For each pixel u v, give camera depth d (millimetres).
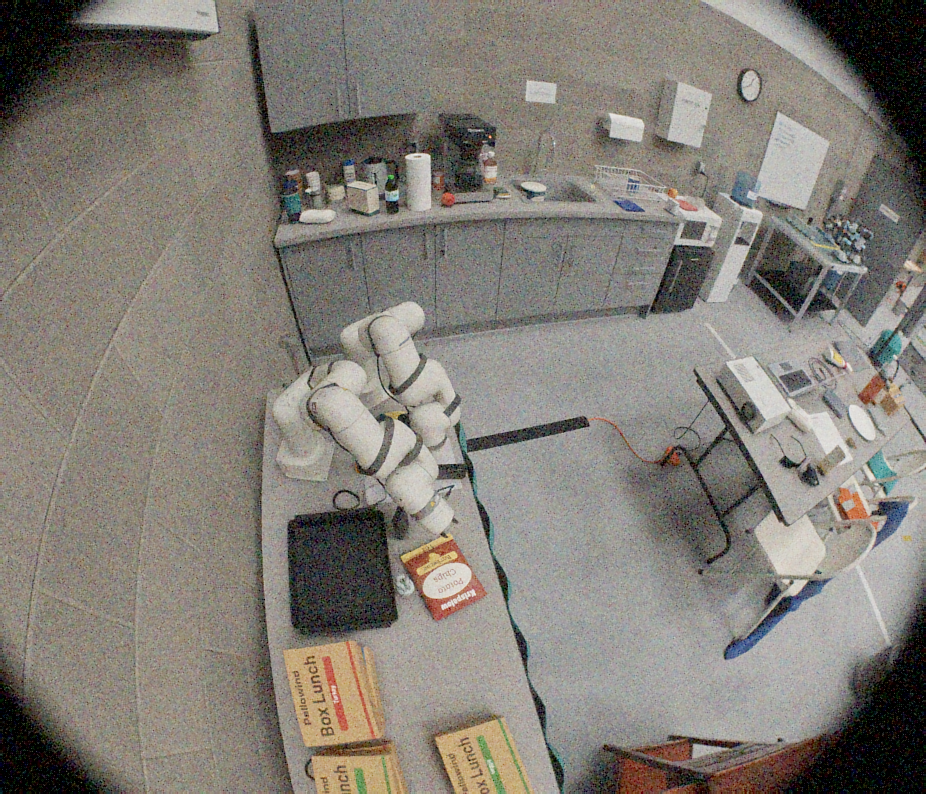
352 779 459
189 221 801
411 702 709
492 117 1967
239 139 1178
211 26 557
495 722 609
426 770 592
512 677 747
